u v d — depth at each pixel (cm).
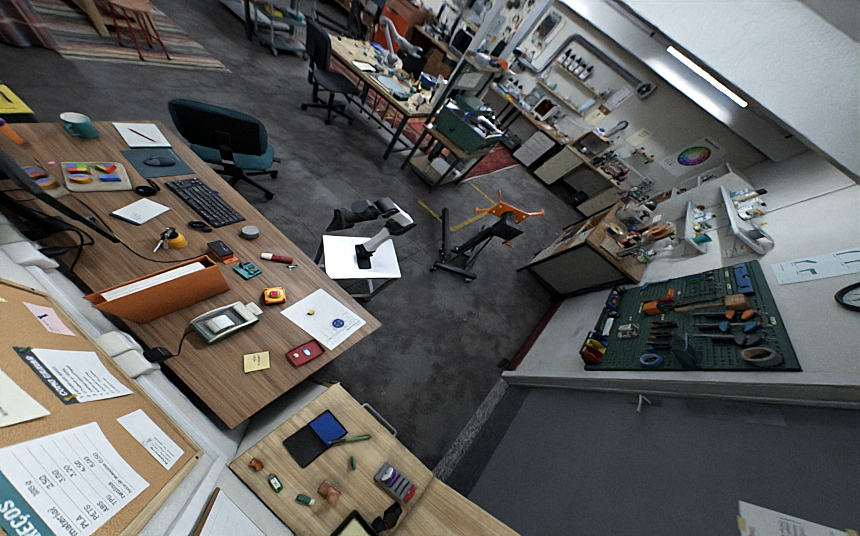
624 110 390.8
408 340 201.6
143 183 114.5
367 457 80.9
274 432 75.2
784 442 90.2
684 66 305.6
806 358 101.5
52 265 74.9
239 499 59.6
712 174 323.5
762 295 139.1
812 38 86.2
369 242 128.7
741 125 307.5
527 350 232.1
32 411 32.6
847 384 86.4
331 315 117.0
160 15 287.6
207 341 89.0
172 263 102.6
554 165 437.2
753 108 286.2
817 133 96.4
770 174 288.4
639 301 200.7
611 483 108.6
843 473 76.9
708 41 98.1
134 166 116.6
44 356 44.0
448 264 243.6
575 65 383.7
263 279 113.5
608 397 149.2
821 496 75.3
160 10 292.2
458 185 351.5
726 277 169.0
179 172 123.8
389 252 155.3
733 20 92.5
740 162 355.1
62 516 26.2
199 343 92.7
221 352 93.8
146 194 110.8
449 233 268.3
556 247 289.2
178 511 41.6
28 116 140.8
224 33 319.5
